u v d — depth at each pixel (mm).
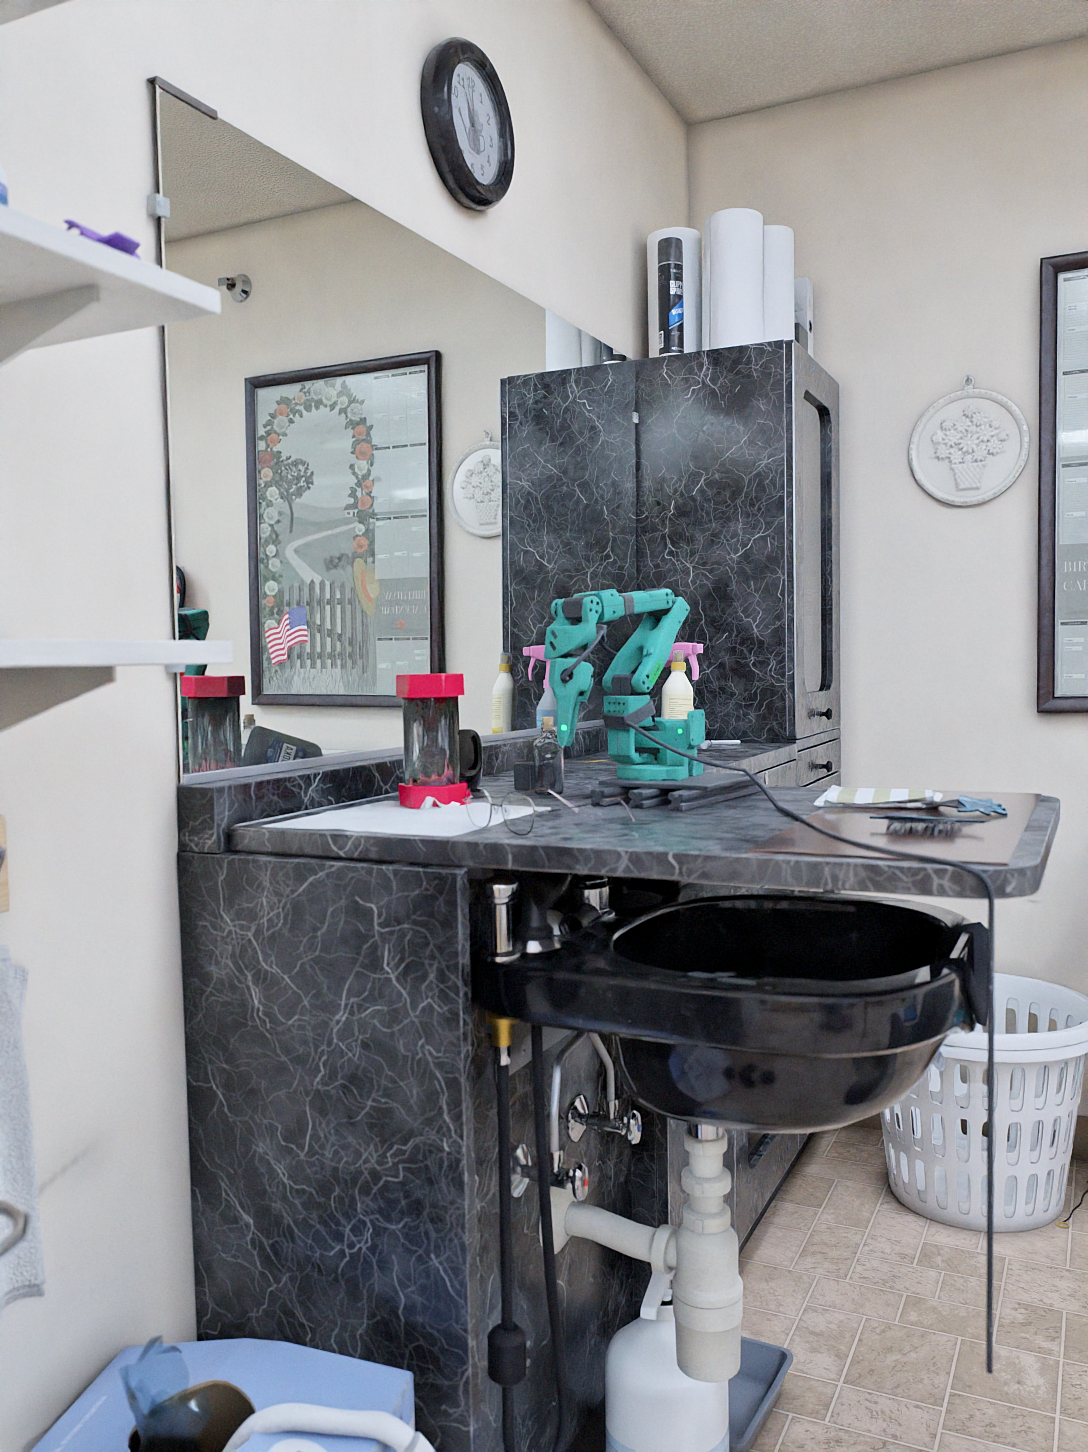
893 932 1421
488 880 1196
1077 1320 1961
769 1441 1674
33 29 1106
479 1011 1290
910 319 2615
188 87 1292
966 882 949
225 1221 1289
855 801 1310
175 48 1273
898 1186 2387
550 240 2125
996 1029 2574
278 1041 1240
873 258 2641
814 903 1483
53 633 1134
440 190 1777
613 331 2397
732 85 2609
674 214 2723
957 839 1076
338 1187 1218
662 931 1438
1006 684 2580
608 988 1130
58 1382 1148
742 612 2377
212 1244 1299
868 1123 2773
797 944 1490
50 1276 1138
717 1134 1339
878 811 1280
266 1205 1262
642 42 2419
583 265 2258
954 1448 1651
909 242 2606
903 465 2643
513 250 1995
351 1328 1223
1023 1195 2246
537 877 1236
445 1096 1153
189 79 1293
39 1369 1127
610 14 2312
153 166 1246
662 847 1081
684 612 1478
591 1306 1581
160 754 1263
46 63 1120
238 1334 1292
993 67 2509
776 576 2342
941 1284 2081
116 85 1199
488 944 1210
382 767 1552
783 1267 2150
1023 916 2597
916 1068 1147
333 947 1200
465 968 1145
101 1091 1194
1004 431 2536
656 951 1422
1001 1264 2145
